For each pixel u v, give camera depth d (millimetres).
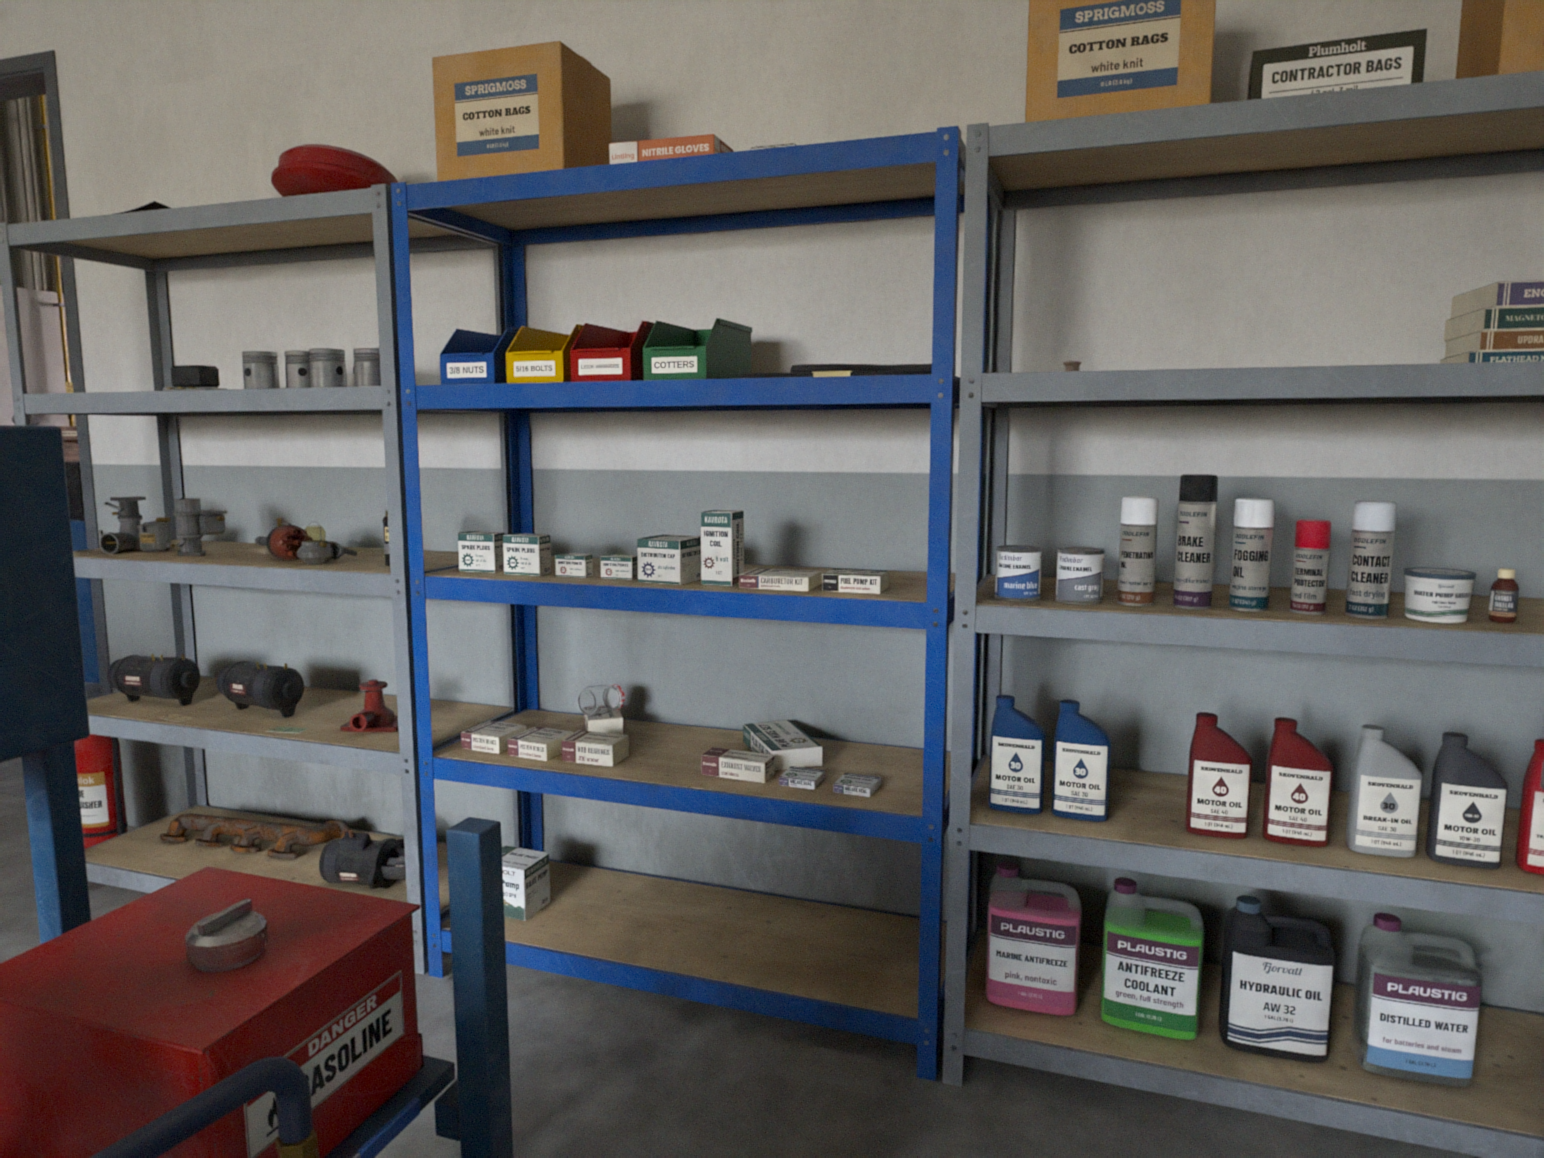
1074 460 2267
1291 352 2098
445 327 2766
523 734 2430
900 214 2300
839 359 2415
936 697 1960
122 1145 695
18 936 2667
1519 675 2037
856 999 2143
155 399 2530
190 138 2973
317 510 2992
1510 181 1938
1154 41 1775
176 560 2626
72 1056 870
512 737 2406
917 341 2349
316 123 2821
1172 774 2262
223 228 2601
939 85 2261
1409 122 1734
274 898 1083
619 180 2045
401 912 1050
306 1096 813
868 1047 2177
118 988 906
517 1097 2015
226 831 2951
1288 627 1741
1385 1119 1790
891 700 2480
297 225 2565
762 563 2547
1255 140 1838
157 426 3095
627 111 2513
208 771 3274
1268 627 1752
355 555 2628
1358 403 2047
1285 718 1880
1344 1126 1815
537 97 2144
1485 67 1678
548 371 2200
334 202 2279
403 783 2421
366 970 994
